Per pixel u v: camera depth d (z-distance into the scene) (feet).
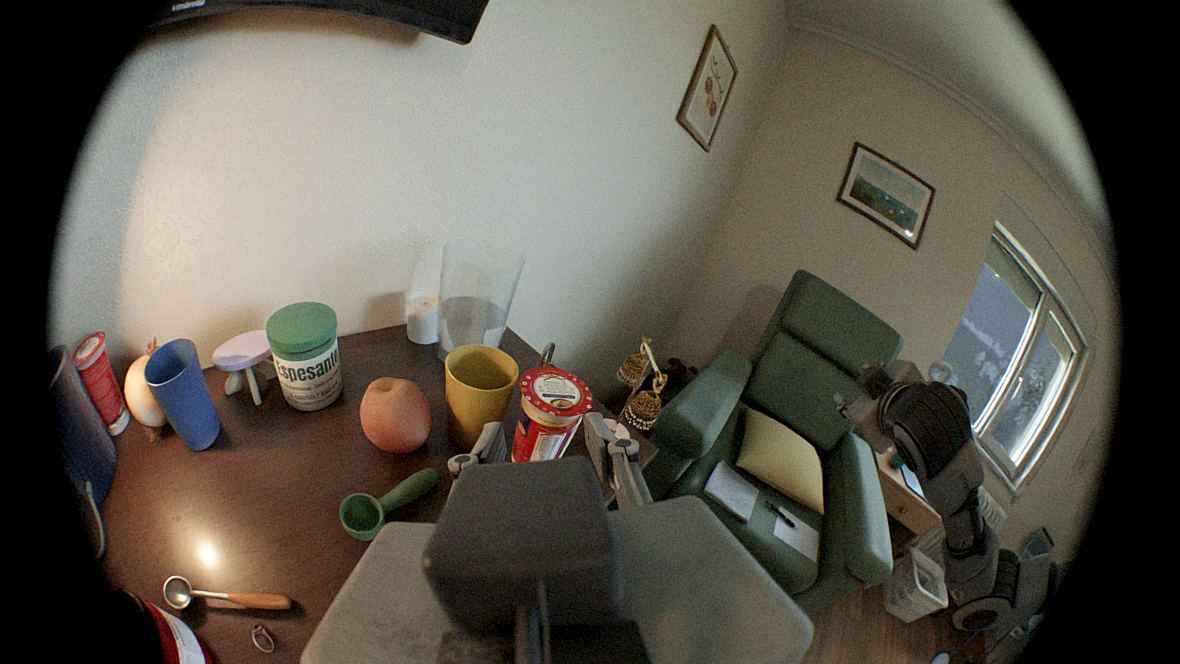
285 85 0.509
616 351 4.301
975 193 1.784
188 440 0.386
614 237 2.767
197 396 0.428
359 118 0.845
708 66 2.201
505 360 1.081
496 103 1.269
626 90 1.806
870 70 2.389
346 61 0.639
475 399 0.894
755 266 4.790
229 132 0.424
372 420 0.769
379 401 0.785
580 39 1.301
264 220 0.740
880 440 0.746
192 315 0.569
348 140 0.867
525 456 0.990
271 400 0.785
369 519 0.657
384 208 1.178
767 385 3.673
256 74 0.377
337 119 0.774
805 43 2.944
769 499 2.406
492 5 0.865
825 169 3.619
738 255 4.939
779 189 4.217
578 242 2.425
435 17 0.640
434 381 1.277
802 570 1.718
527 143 1.561
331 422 0.870
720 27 1.966
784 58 3.329
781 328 3.691
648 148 2.385
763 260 4.680
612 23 1.336
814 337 3.277
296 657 0.216
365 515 0.661
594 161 2.033
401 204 1.235
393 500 0.706
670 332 5.975
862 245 3.532
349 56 0.633
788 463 2.483
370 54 0.691
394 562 0.171
